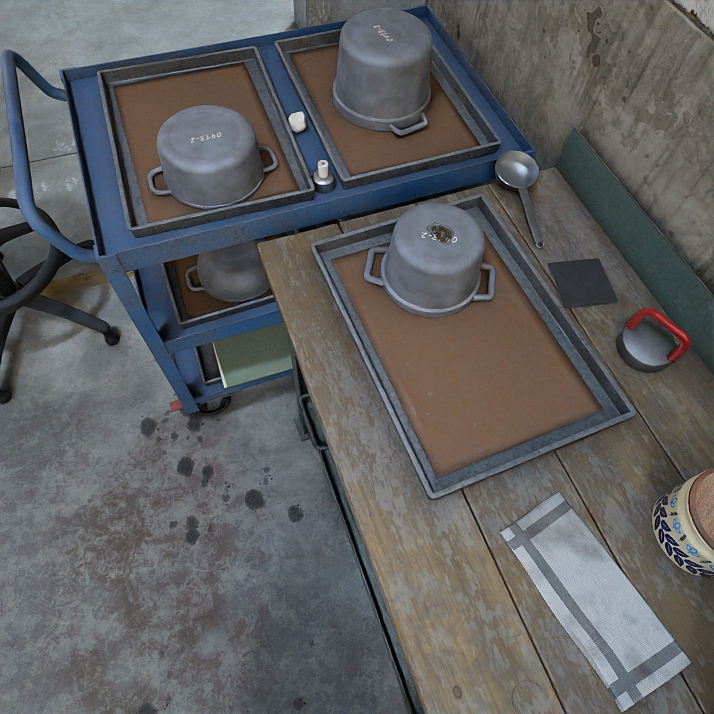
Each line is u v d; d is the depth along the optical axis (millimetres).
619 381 920
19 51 2620
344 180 1093
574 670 712
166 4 2852
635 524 805
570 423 873
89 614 1480
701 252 910
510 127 1215
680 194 916
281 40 1306
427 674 703
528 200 1081
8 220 2124
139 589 1514
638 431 876
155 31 2739
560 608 742
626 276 1027
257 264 1329
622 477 839
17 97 1045
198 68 1286
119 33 2719
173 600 1504
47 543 1563
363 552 1383
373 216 1076
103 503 1622
